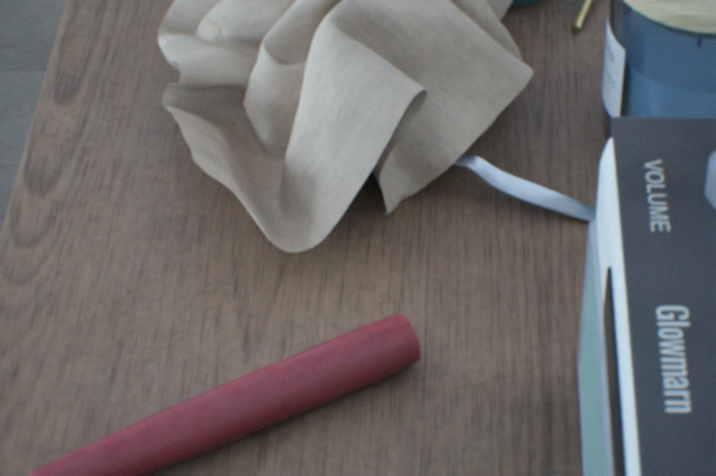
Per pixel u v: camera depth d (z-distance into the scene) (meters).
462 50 0.755
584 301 0.659
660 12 0.717
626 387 0.529
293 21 0.762
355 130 0.722
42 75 2.187
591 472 0.616
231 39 0.800
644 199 0.579
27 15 2.280
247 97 0.772
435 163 0.762
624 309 0.551
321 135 0.729
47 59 2.211
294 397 0.673
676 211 0.574
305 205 0.737
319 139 0.730
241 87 0.791
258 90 0.766
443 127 0.759
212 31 0.804
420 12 0.745
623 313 0.550
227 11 0.794
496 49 0.758
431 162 0.762
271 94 0.764
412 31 0.745
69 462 0.650
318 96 0.730
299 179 0.739
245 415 0.667
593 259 0.616
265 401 0.669
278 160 0.781
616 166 0.591
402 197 0.770
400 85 0.717
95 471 0.650
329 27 0.727
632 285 0.550
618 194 0.581
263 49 0.764
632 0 0.725
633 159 0.593
